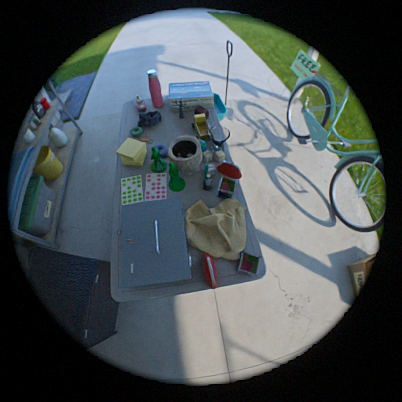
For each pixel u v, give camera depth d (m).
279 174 1.694
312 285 1.216
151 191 0.764
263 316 1.132
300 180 1.662
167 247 0.564
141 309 1.157
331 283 1.213
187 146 0.806
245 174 1.693
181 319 1.131
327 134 1.468
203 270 0.586
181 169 0.727
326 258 1.308
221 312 1.152
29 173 1.118
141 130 0.919
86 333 0.711
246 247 0.652
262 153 1.820
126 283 0.511
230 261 0.629
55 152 1.727
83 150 1.858
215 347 1.044
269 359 0.985
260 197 1.574
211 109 1.032
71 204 1.542
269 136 1.942
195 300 1.191
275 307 1.157
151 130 0.947
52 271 0.833
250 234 0.675
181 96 0.953
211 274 0.532
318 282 1.224
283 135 1.954
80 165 1.757
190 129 0.949
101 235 1.409
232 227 0.655
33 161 1.169
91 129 2.020
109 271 0.980
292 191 1.604
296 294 1.192
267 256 1.331
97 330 0.825
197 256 0.637
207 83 1.021
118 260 0.628
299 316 1.117
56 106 1.479
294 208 1.522
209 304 1.178
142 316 1.136
